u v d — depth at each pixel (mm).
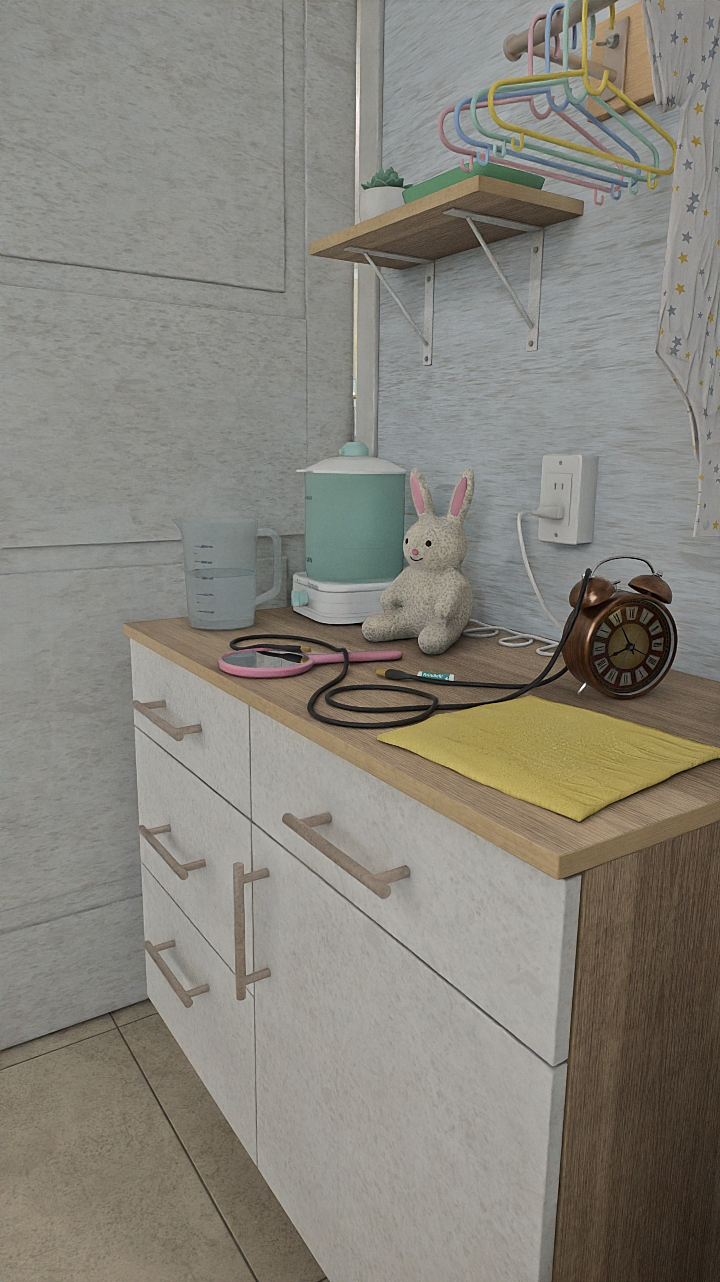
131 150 1269
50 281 1246
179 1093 1339
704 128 657
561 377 1142
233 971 1075
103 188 1257
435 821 670
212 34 1302
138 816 1480
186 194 1326
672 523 1020
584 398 1113
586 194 1075
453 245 1241
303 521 1550
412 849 701
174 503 1407
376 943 767
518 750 727
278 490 1510
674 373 699
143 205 1293
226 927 1078
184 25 1277
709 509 756
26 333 1235
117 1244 1083
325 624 1283
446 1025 688
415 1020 726
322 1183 919
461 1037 672
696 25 629
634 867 591
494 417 1260
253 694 908
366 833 761
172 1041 1457
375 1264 836
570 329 1120
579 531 1108
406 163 1368
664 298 679
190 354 1375
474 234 1179
